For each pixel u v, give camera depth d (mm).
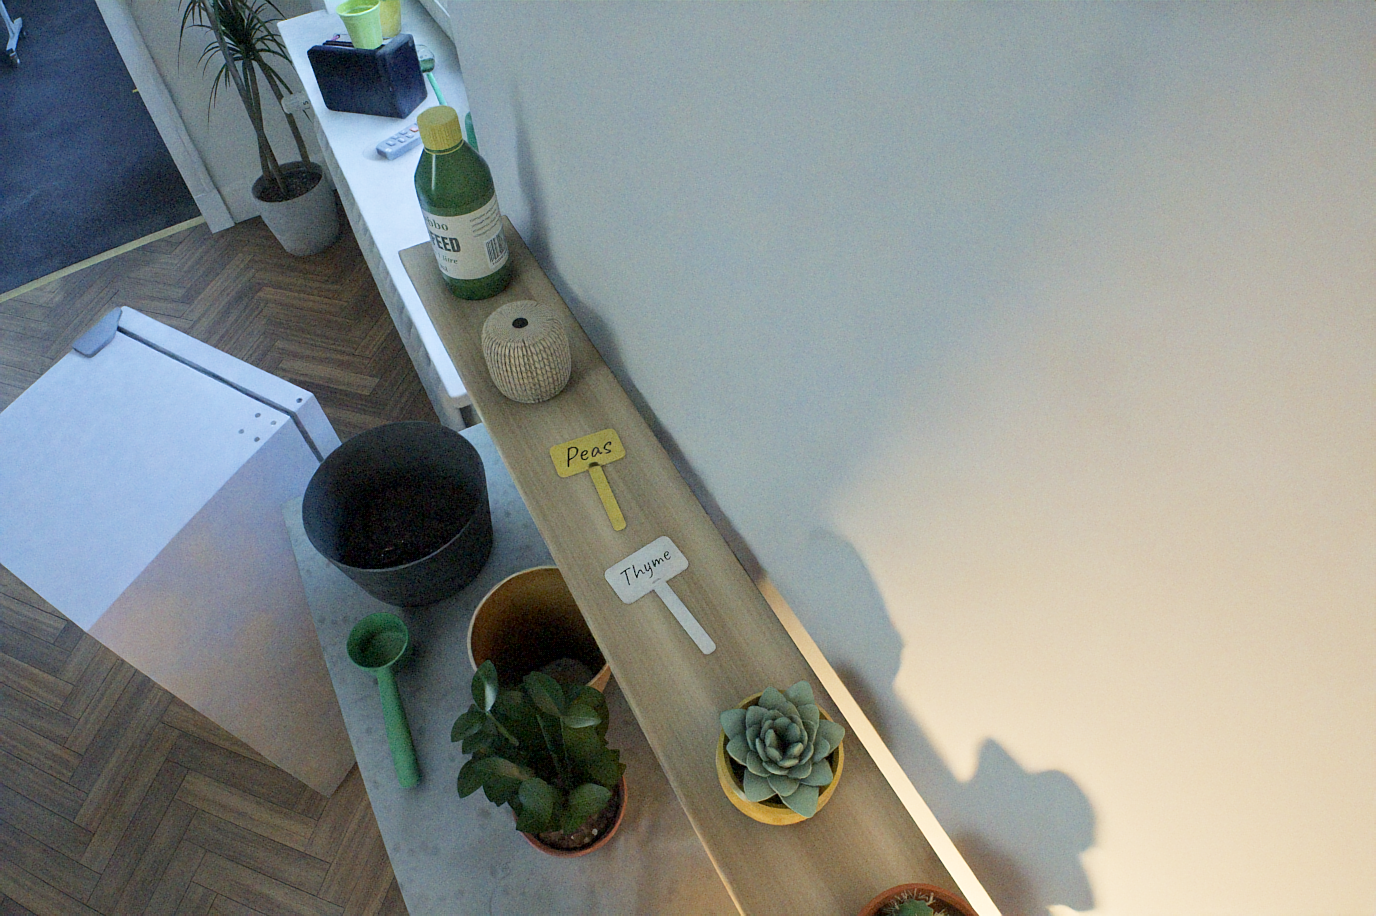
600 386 729
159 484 1060
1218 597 239
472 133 1310
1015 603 342
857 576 477
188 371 1185
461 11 762
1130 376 237
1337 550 194
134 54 2200
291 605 1289
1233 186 182
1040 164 234
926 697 460
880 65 278
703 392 588
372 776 834
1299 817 237
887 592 450
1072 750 345
